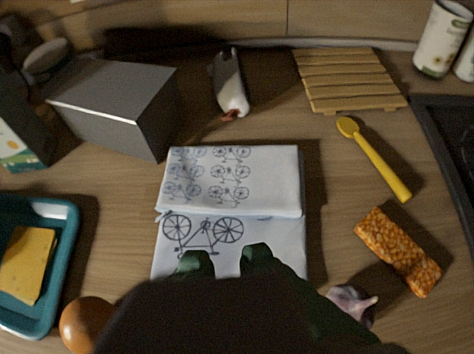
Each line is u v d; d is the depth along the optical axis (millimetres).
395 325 237
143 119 321
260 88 464
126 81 349
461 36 349
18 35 449
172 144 409
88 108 326
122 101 325
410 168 346
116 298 283
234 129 415
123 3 449
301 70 458
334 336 68
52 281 286
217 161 364
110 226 338
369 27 481
